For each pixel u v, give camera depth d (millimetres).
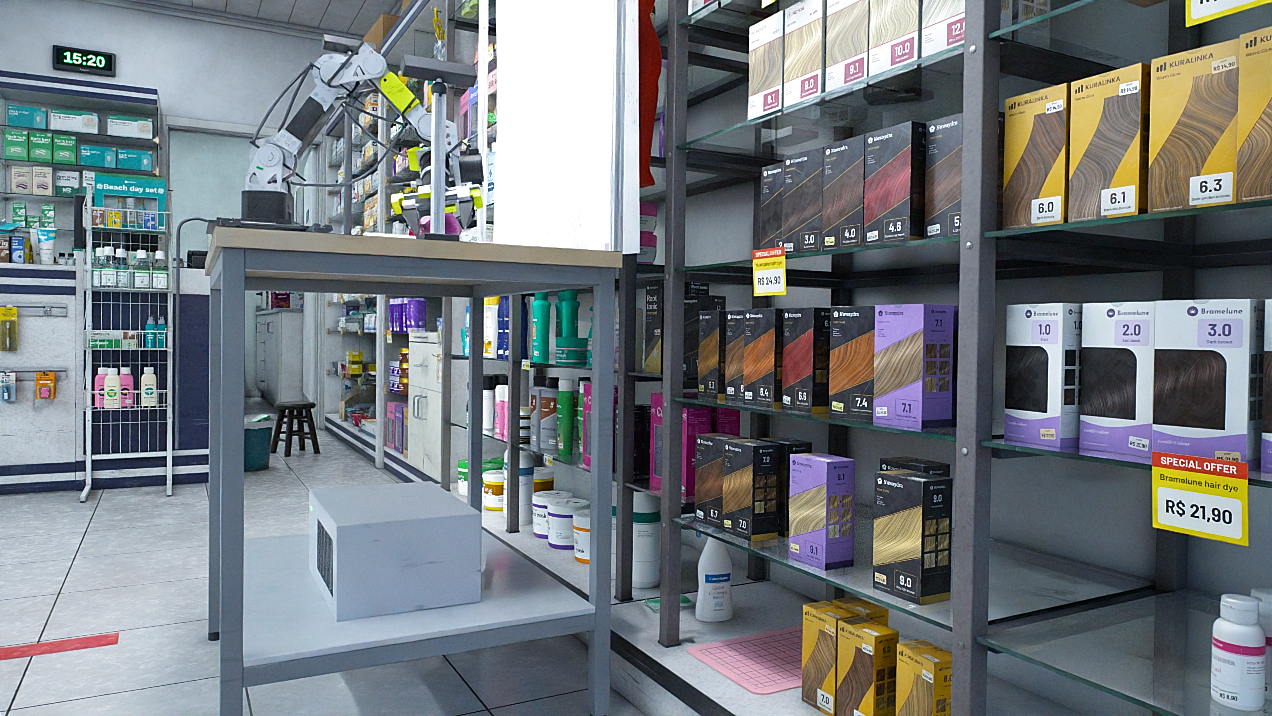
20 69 5361
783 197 1392
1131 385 908
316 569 1710
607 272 1587
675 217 1643
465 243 1451
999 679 1523
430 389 3642
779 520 1521
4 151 5096
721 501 1561
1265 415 797
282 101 6088
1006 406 1031
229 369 1295
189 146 8740
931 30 1125
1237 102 806
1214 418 821
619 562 1939
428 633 1446
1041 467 1456
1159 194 863
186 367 4006
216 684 1768
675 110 1638
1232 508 775
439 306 4665
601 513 1592
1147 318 893
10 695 1702
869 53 1223
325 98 1612
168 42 5743
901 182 1169
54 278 3754
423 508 1638
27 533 3024
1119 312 920
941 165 1135
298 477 4234
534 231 2040
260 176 1583
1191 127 839
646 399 2674
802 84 1351
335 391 6240
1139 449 900
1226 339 813
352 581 1499
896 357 1174
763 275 1394
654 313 1877
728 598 1822
